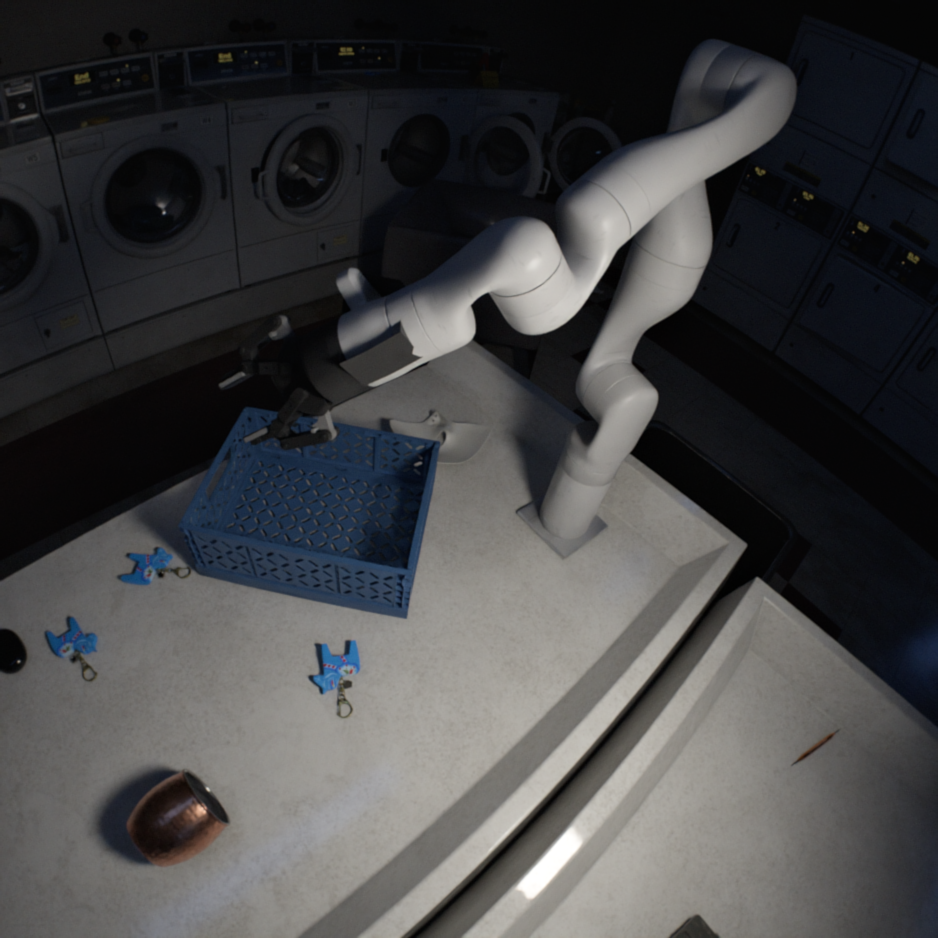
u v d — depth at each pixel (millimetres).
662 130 4109
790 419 2836
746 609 799
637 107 4159
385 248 2023
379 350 450
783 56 3097
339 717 671
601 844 580
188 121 1733
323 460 923
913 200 2209
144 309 2133
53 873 445
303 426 865
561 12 3469
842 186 2461
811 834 629
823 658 771
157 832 456
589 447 765
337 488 922
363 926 451
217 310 2426
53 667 617
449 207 2407
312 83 2183
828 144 2406
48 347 1889
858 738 738
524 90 2743
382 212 2714
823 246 2700
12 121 1565
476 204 2389
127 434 1975
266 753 618
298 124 1951
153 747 587
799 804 661
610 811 569
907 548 2292
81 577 719
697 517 919
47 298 1765
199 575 769
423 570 852
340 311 2779
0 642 596
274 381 518
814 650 779
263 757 614
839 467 2624
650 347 3052
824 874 587
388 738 664
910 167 2084
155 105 1726
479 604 827
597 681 724
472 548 896
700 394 2819
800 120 2449
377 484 944
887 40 2525
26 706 570
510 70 3607
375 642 755
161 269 2071
